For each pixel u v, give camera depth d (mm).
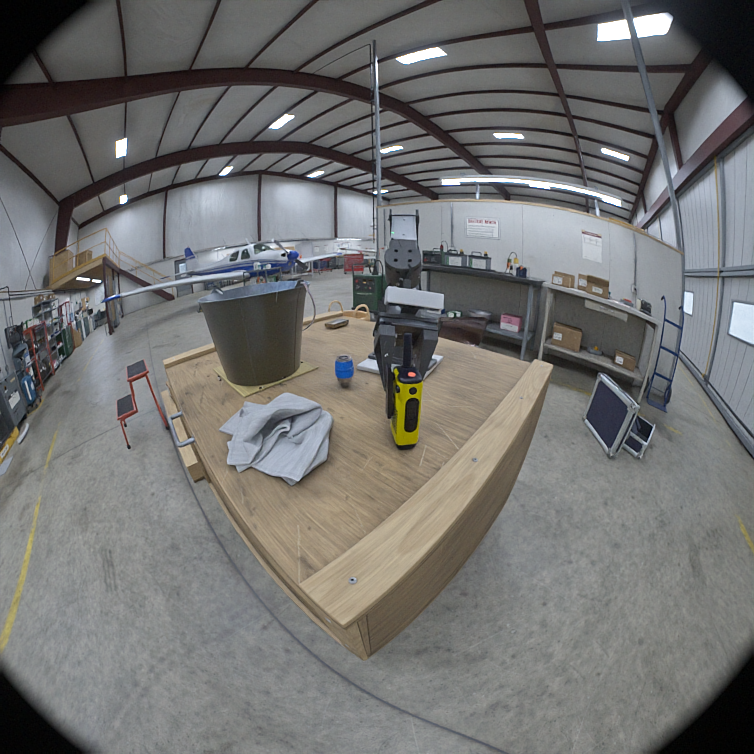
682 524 458
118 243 8275
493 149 8593
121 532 774
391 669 476
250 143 7909
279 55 2025
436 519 314
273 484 393
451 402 614
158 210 9440
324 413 516
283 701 283
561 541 864
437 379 722
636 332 2034
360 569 252
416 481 402
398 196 20544
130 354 3477
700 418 1213
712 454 669
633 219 7601
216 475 397
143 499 1044
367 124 8053
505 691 259
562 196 11257
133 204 7886
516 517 1061
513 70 2111
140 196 7907
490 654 463
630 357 1979
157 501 1065
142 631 320
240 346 621
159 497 1095
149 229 9548
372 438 503
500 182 12853
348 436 509
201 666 316
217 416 562
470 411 577
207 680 260
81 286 6050
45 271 2645
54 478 773
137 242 9285
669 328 1581
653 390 1966
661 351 1768
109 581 448
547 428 1676
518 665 363
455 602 726
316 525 328
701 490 514
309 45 1852
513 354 3013
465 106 5420
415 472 420
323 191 16934
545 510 1058
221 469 412
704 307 1720
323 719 228
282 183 14490
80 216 4525
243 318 582
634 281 1849
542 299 2905
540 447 1503
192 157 6381
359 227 20490
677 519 523
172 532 915
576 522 932
